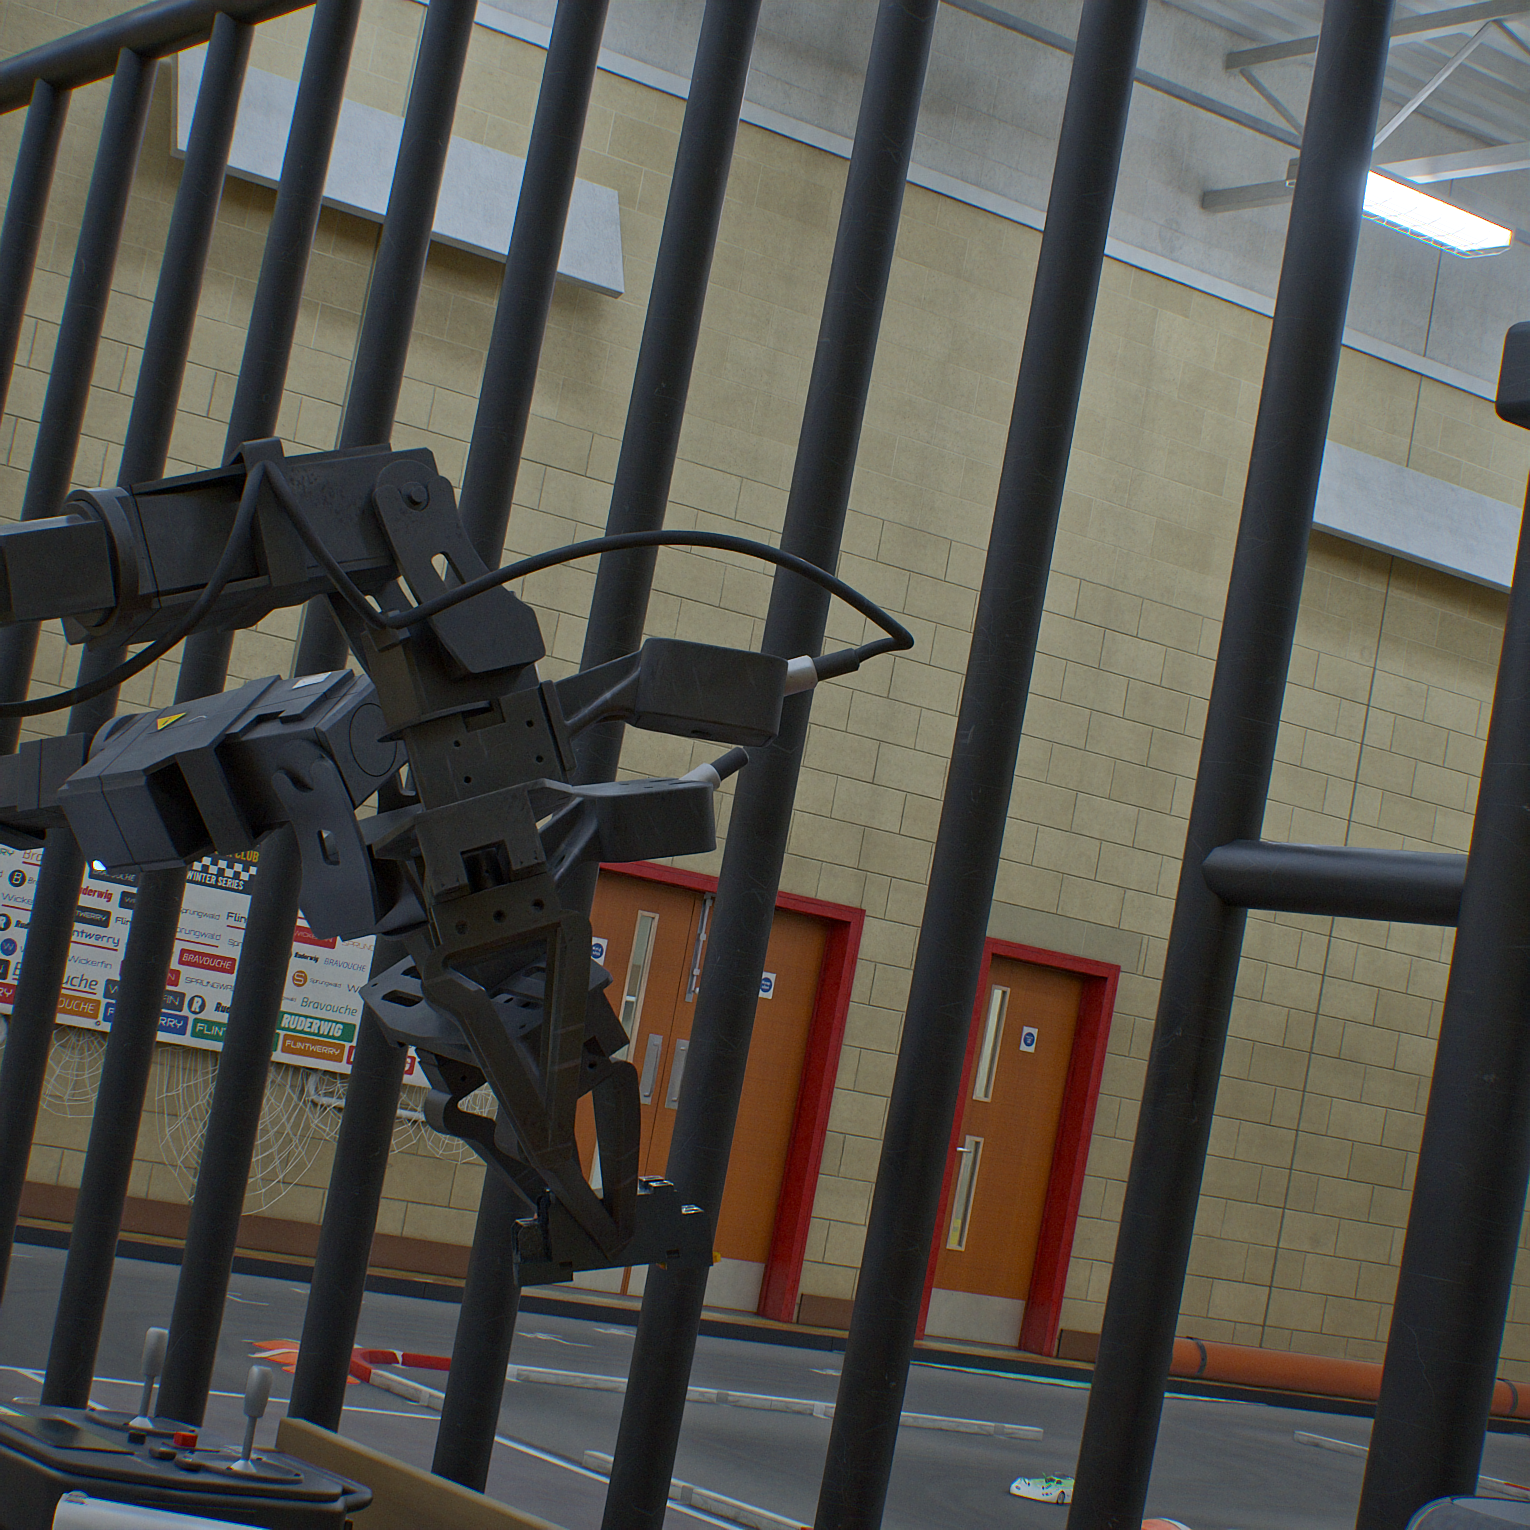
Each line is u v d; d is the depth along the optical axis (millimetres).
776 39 17459
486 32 16509
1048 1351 18646
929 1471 11608
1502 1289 1147
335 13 2095
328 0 2097
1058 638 18583
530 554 16721
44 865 2176
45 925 2168
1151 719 18967
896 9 1577
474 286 16509
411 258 1953
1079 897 18708
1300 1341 19720
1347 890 1223
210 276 15726
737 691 1106
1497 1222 1144
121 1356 10580
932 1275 18187
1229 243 19214
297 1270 14583
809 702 1553
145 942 2040
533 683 1124
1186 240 19034
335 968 16031
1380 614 19933
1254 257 19322
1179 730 19083
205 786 1216
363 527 1094
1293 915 19601
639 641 1684
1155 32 18877
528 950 1249
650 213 17060
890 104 1571
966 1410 14276
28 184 2472
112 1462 1443
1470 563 19832
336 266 16089
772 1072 17806
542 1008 1198
